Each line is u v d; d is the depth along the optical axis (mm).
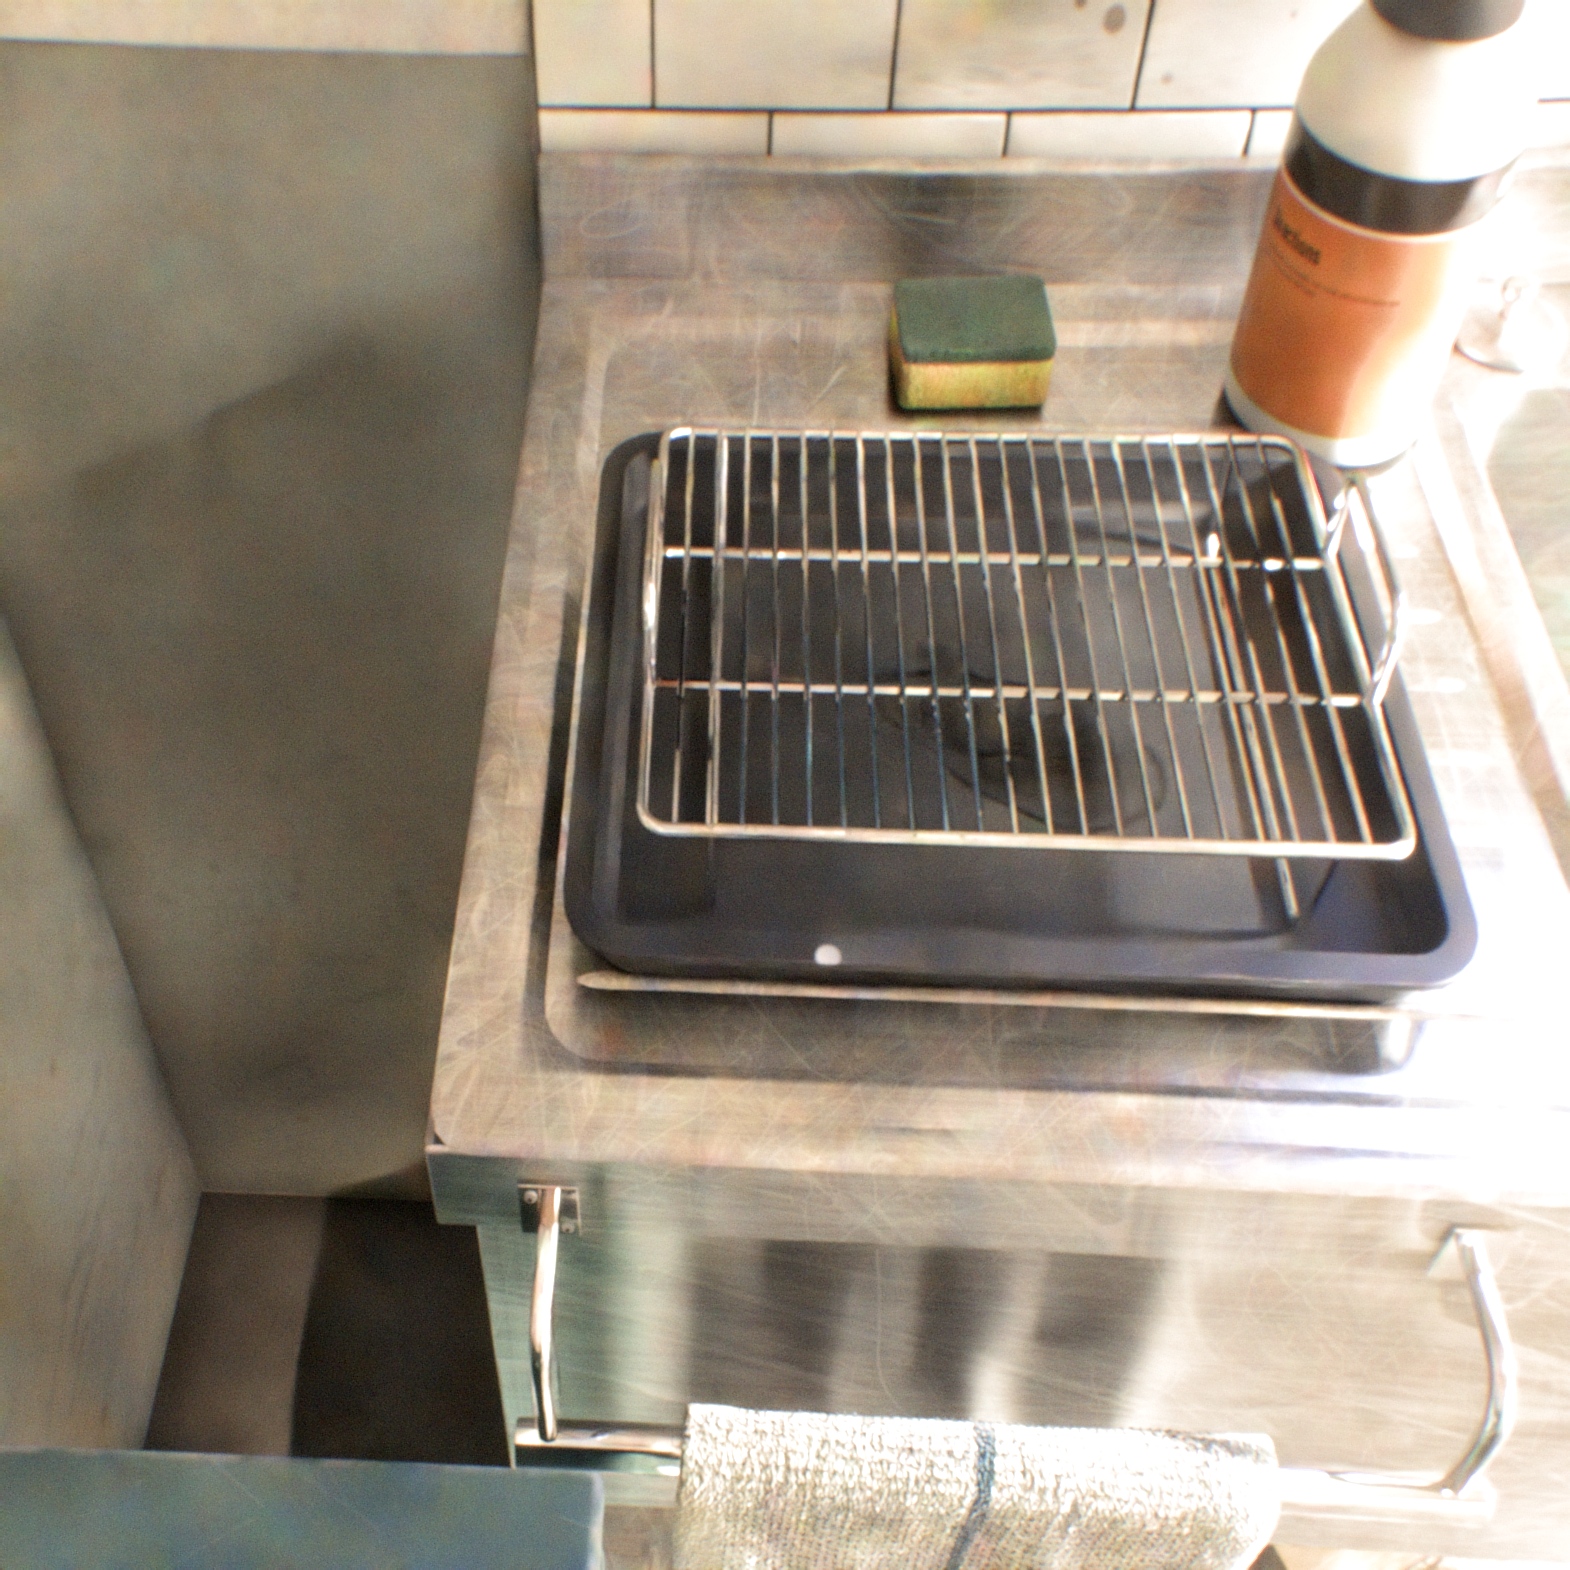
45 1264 1343
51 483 1157
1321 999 698
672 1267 720
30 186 1015
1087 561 773
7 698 1247
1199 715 708
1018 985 699
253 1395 1618
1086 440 818
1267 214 871
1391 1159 649
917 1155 653
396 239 1021
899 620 746
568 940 728
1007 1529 693
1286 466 856
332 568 1191
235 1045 1574
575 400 940
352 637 1233
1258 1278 699
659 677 812
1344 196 812
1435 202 797
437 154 985
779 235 981
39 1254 1331
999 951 678
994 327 922
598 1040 697
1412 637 827
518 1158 661
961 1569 737
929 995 705
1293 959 673
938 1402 787
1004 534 868
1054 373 957
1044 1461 674
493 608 1207
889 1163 652
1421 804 719
